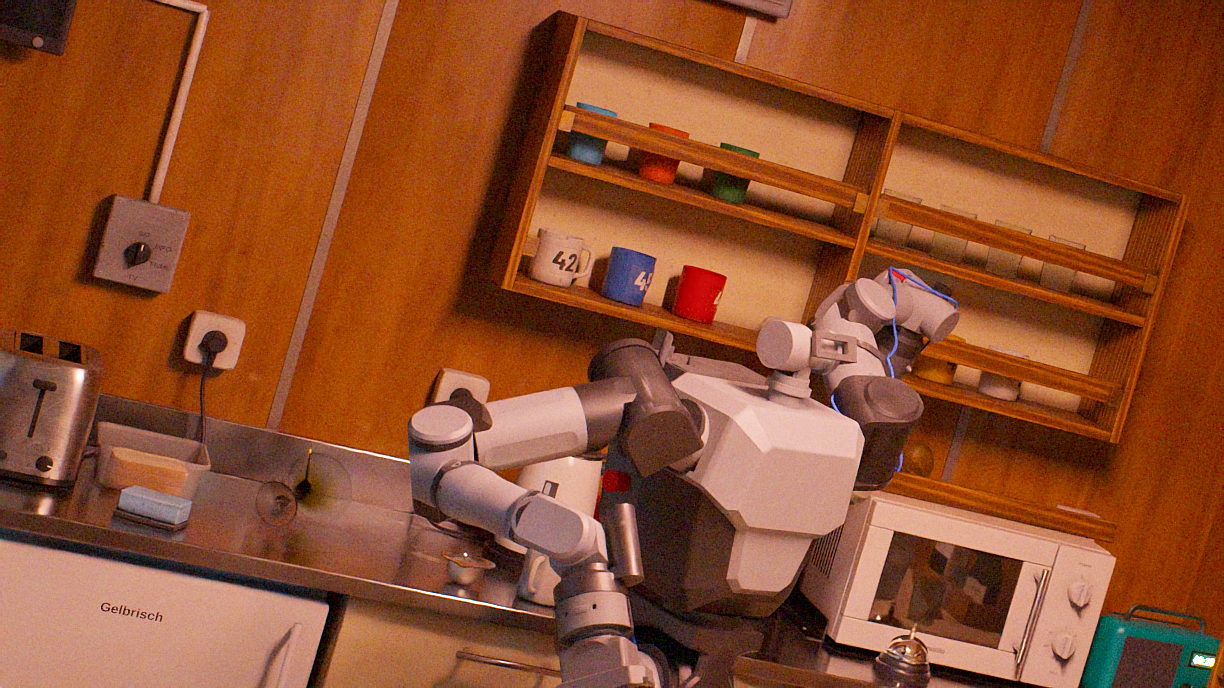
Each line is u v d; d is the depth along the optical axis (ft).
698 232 16.135
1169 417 17.376
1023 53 16.647
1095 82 16.833
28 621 13.457
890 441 12.809
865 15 16.280
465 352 15.827
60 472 13.883
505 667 14.151
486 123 15.649
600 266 15.976
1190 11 16.964
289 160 15.329
